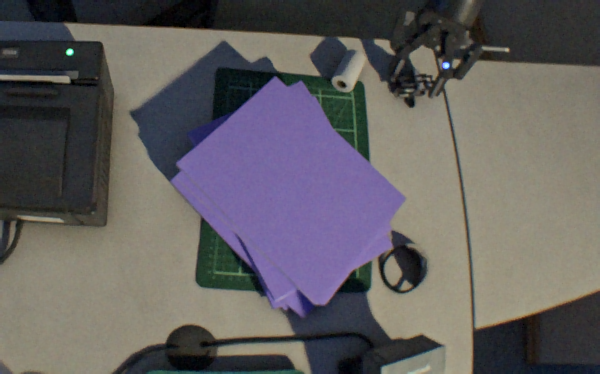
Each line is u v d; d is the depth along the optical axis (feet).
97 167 1.463
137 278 1.578
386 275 1.544
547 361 2.653
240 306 1.515
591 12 3.038
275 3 5.328
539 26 3.851
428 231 1.627
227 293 1.544
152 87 2.009
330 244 1.461
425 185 1.737
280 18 5.213
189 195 1.658
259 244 1.472
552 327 2.783
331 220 1.508
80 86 1.521
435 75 2.026
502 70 2.033
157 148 1.860
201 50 2.109
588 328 2.308
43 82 1.544
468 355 1.311
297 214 1.525
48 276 1.574
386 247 1.545
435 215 1.662
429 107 1.935
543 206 1.624
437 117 1.907
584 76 1.996
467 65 1.743
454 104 1.939
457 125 1.880
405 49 1.870
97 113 1.482
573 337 2.449
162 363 1.401
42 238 1.654
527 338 3.043
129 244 1.649
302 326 1.460
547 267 1.461
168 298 1.537
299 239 1.476
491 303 1.419
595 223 1.531
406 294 1.493
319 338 1.417
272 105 1.756
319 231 1.488
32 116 1.446
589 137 1.789
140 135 1.891
